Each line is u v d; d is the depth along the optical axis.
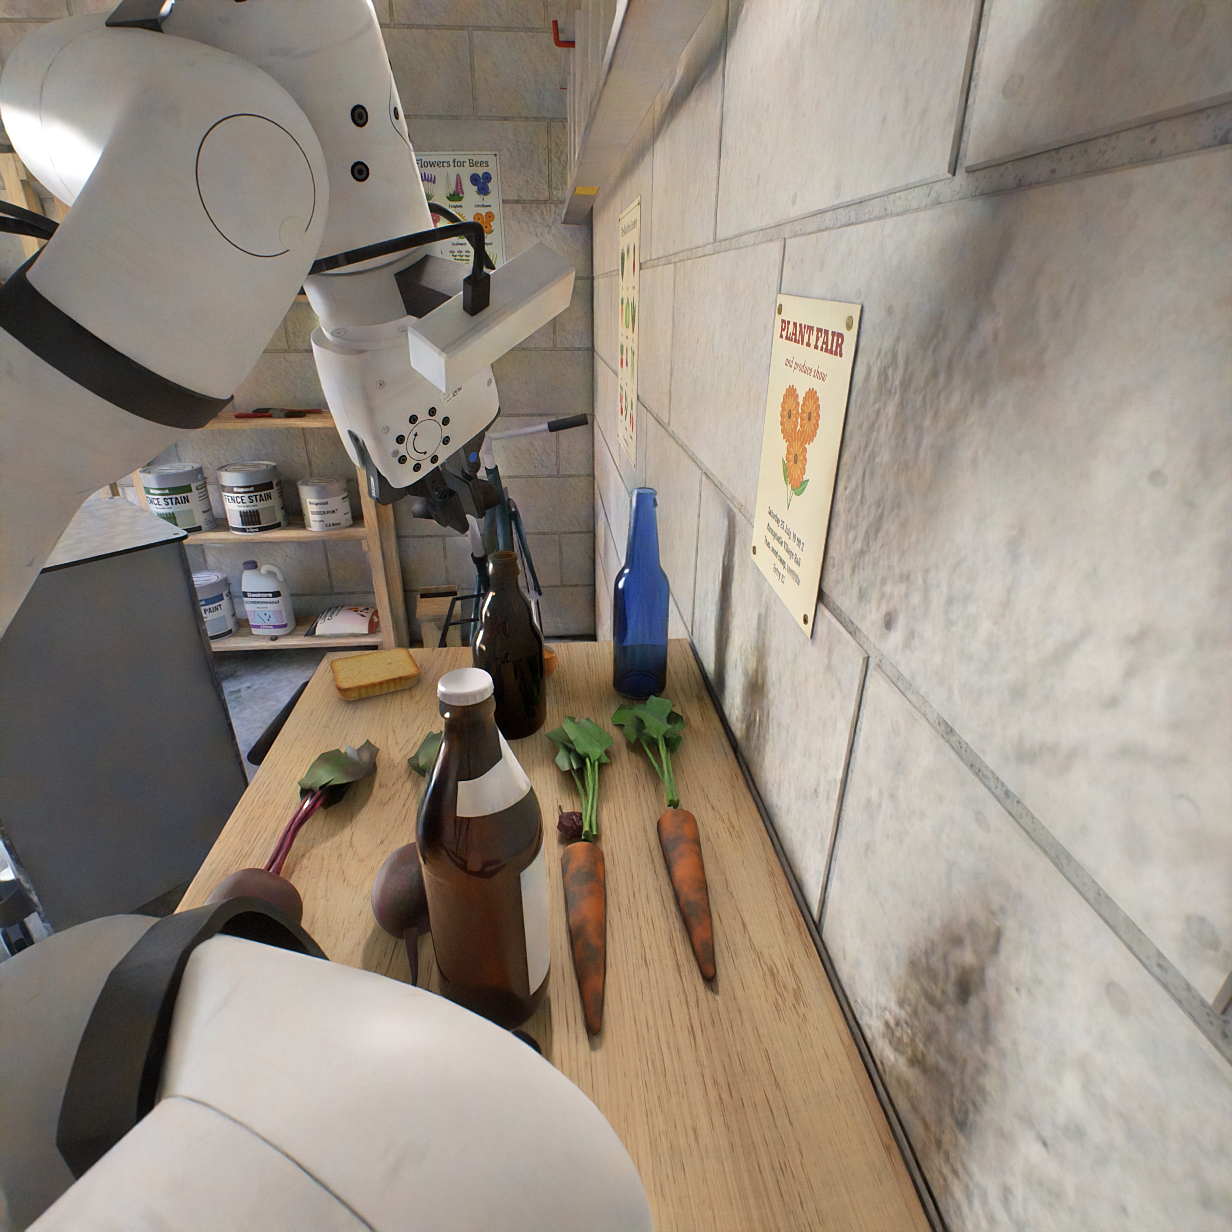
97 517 1.445
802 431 0.470
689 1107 0.377
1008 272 0.258
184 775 1.486
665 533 1.055
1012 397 0.259
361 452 0.457
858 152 0.376
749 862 0.542
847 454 0.405
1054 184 0.233
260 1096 0.101
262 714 2.336
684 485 0.895
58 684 1.260
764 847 0.557
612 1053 0.405
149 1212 0.088
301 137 0.239
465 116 2.103
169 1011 0.137
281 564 2.641
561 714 0.732
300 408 2.411
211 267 0.233
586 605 2.832
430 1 1.976
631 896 0.511
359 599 2.730
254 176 0.229
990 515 0.275
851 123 0.382
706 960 0.449
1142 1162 0.209
